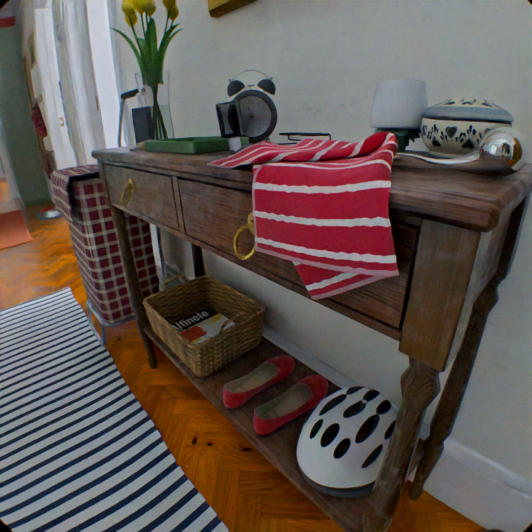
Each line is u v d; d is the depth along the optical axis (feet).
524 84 1.287
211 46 2.801
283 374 2.800
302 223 1.059
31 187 13.034
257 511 2.371
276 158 1.186
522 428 1.747
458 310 0.835
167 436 3.034
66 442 2.891
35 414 3.188
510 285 1.618
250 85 2.151
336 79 2.015
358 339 2.581
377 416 1.993
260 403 2.600
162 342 3.369
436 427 1.978
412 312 0.946
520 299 1.596
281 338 3.337
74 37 5.984
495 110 1.109
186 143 1.842
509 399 1.775
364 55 1.822
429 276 0.872
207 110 3.145
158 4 3.214
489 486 1.952
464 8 1.347
